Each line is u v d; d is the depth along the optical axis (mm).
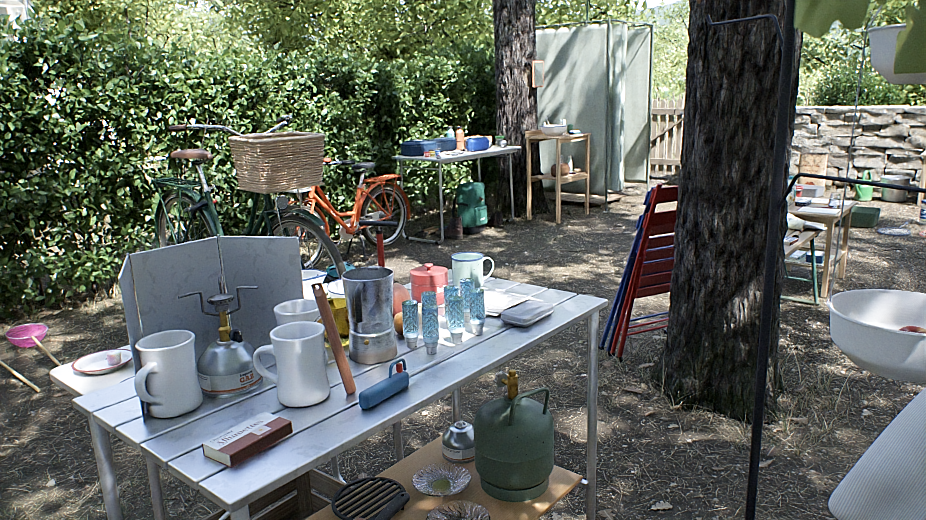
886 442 1219
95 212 4645
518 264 4917
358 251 5483
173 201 3986
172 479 2316
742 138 2415
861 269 4505
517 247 5437
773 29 2320
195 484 900
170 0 12438
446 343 1347
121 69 4340
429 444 1872
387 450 2442
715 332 2582
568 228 6079
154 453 971
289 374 1082
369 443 2504
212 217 3723
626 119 7409
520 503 1595
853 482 1278
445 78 6497
